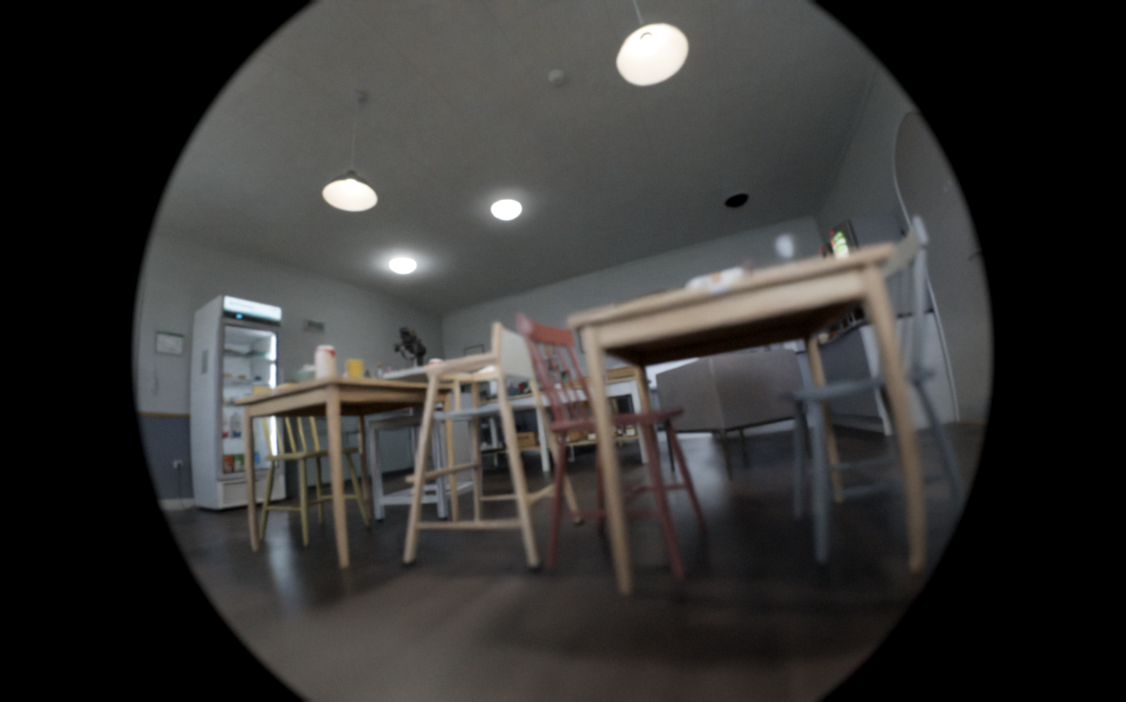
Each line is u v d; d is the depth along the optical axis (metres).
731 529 1.279
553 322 6.115
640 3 1.897
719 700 0.491
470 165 3.147
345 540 1.341
